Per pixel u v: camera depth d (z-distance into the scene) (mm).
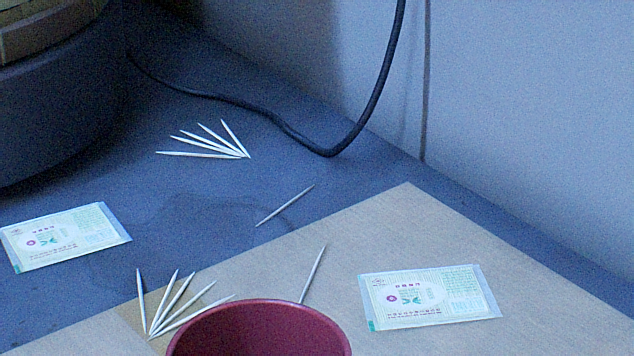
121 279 703
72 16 772
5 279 698
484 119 789
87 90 798
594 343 647
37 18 745
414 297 681
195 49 1004
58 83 768
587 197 732
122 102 862
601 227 729
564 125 730
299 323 529
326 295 687
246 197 792
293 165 831
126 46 1007
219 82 948
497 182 797
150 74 915
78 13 778
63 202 780
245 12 992
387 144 860
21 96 746
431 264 717
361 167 830
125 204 780
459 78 798
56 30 759
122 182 806
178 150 847
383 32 850
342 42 893
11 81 736
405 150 869
